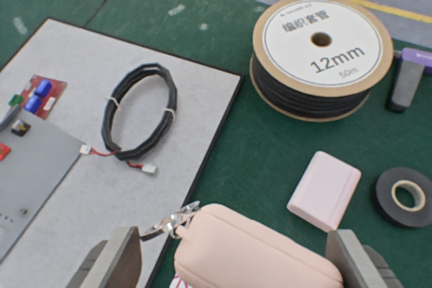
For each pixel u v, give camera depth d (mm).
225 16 630
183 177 462
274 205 447
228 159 483
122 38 596
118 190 456
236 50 586
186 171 466
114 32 621
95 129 506
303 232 428
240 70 564
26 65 576
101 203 448
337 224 404
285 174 468
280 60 474
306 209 409
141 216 437
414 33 1648
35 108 519
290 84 453
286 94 479
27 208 441
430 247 413
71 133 504
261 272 87
